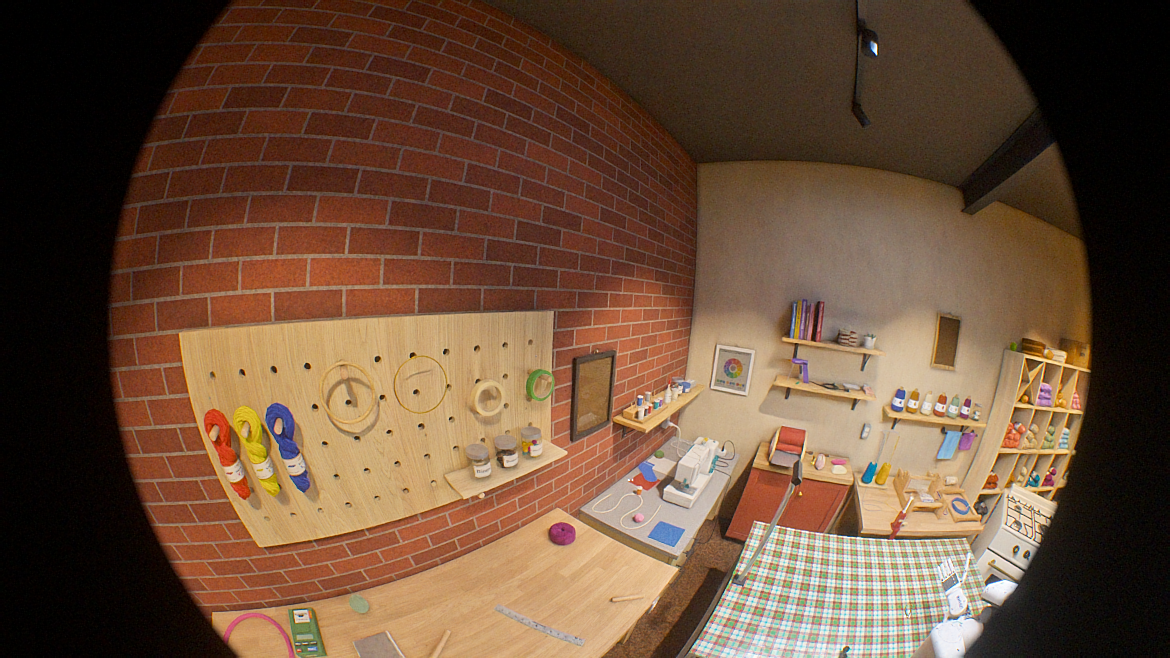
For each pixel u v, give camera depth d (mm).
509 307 909
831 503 1215
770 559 846
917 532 507
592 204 1151
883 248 1220
